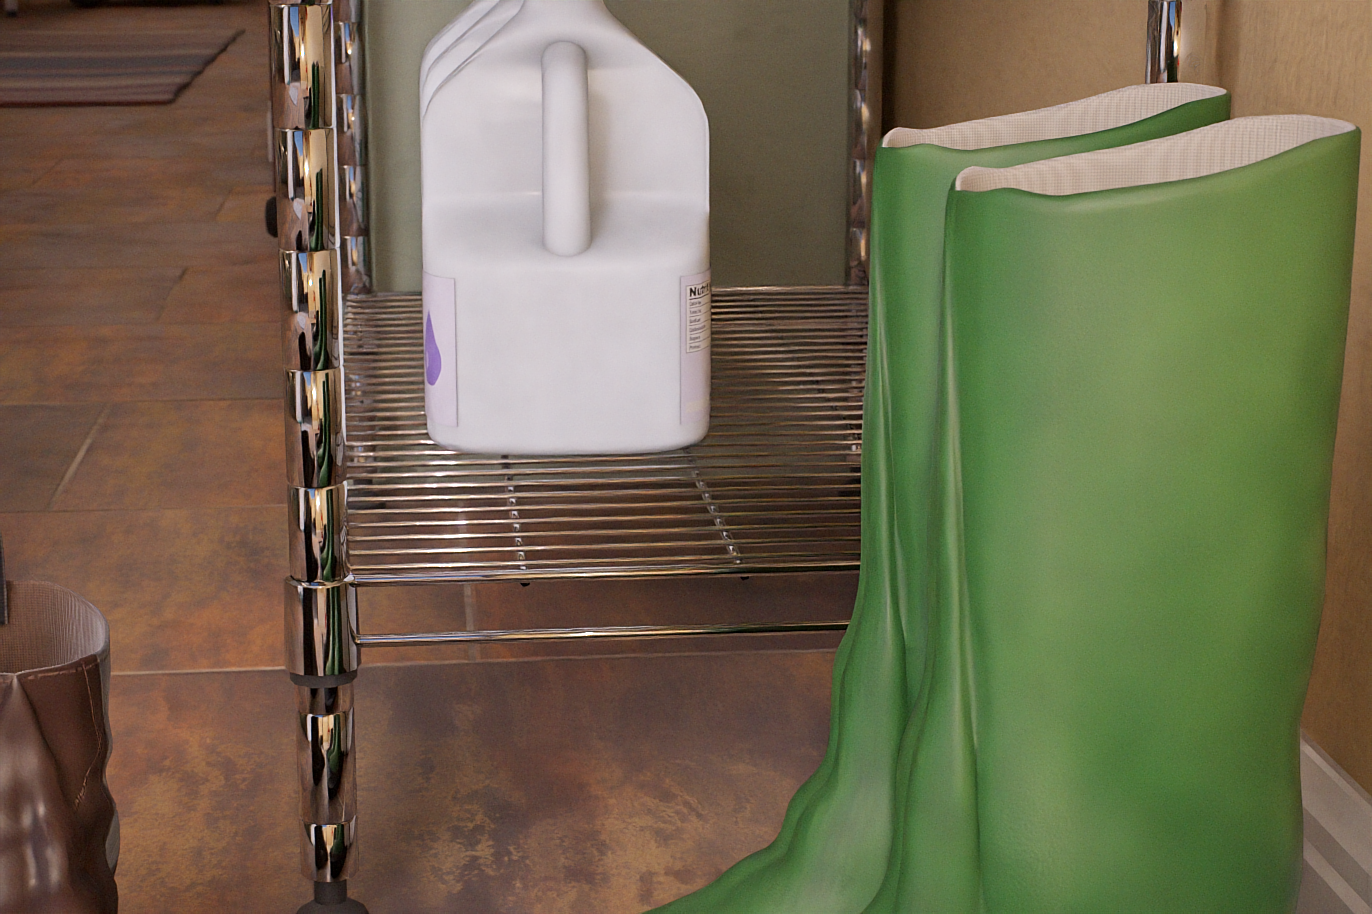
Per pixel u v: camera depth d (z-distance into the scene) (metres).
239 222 3.405
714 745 1.369
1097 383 0.768
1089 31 1.363
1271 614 0.794
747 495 1.916
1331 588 1.017
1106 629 0.786
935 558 0.818
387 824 1.256
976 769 0.814
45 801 0.901
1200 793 0.802
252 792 1.299
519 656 1.524
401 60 1.867
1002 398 0.779
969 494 0.797
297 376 1.070
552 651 1.533
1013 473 0.781
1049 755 0.802
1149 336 0.764
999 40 1.574
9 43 6.812
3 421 2.175
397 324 1.725
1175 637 0.789
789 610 1.618
